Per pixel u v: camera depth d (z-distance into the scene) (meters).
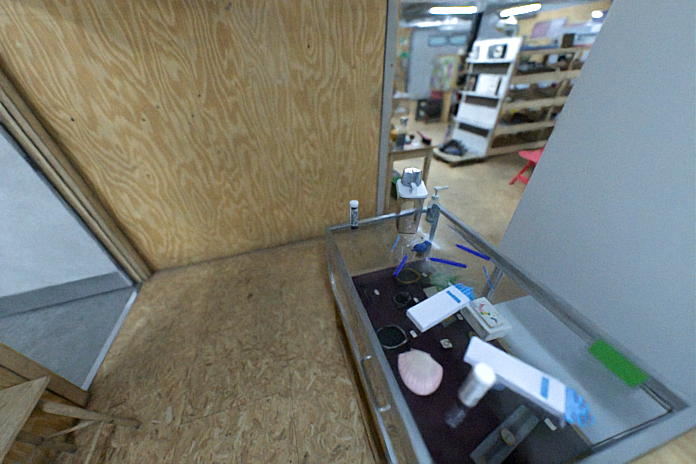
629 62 0.618
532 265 0.983
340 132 1.927
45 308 1.907
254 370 1.437
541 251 0.935
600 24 4.451
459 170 3.716
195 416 1.262
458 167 3.816
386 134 2.043
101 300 1.945
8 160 1.365
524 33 7.908
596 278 0.774
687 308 0.598
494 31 5.579
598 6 6.123
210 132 1.680
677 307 0.614
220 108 1.616
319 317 1.711
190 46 1.403
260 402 1.299
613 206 0.701
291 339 1.586
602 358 0.537
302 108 1.752
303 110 1.762
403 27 8.252
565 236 0.841
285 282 2.001
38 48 1.251
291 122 1.786
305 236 2.427
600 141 0.702
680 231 0.586
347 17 1.525
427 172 2.461
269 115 1.720
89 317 1.814
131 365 1.499
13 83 1.297
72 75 1.340
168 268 2.206
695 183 0.552
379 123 1.972
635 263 0.677
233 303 1.851
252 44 1.474
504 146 3.953
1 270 1.673
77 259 1.789
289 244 2.418
